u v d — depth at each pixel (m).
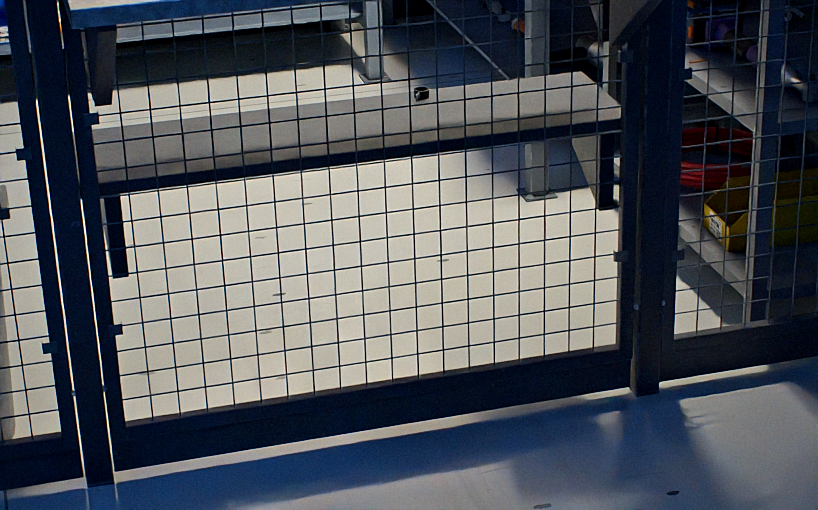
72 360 3.073
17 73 2.851
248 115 3.298
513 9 5.219
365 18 5.190
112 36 2.608
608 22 3.136
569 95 3.349
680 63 3.177
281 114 3.298
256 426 3.254
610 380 3.431
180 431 3.204
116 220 3.033
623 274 3.328
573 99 3.328
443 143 3.148
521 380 3.374
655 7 2.952
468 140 3.159
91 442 3.149
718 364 3.487
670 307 3.388
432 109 3.299
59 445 3.148
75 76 2.879
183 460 3.241
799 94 3.537
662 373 3.458
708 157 4.231
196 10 2.567
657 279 3.338
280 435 3.277
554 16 5.141
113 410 3.149
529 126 3.198
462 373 3.320
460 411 3.365
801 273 3.613
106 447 3.161
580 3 5.257
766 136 3.304
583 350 3.391
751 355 3.500
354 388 3.278
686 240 3.843
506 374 3.348
